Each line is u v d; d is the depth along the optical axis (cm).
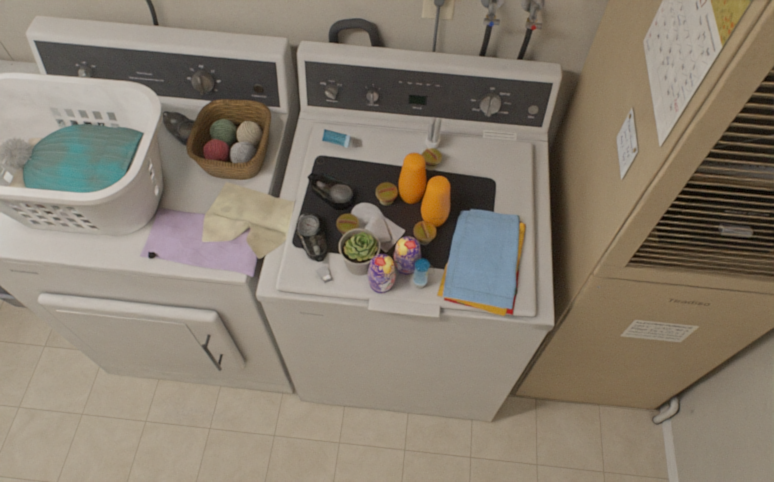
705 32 89.4
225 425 211.6
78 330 168.7
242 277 139.6
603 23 145.6
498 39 158.8
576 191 155.1
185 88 162.6
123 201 130.3
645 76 113.4
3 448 205.9
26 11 167.0
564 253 161.1
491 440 211.1
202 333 161.2
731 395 173.4
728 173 110.3
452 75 154.3
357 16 157.0
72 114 163.6
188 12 161.5
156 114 132.9
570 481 204.8
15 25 171.8
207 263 140.9
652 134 107.0
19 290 157.6
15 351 223.5
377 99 161.2
